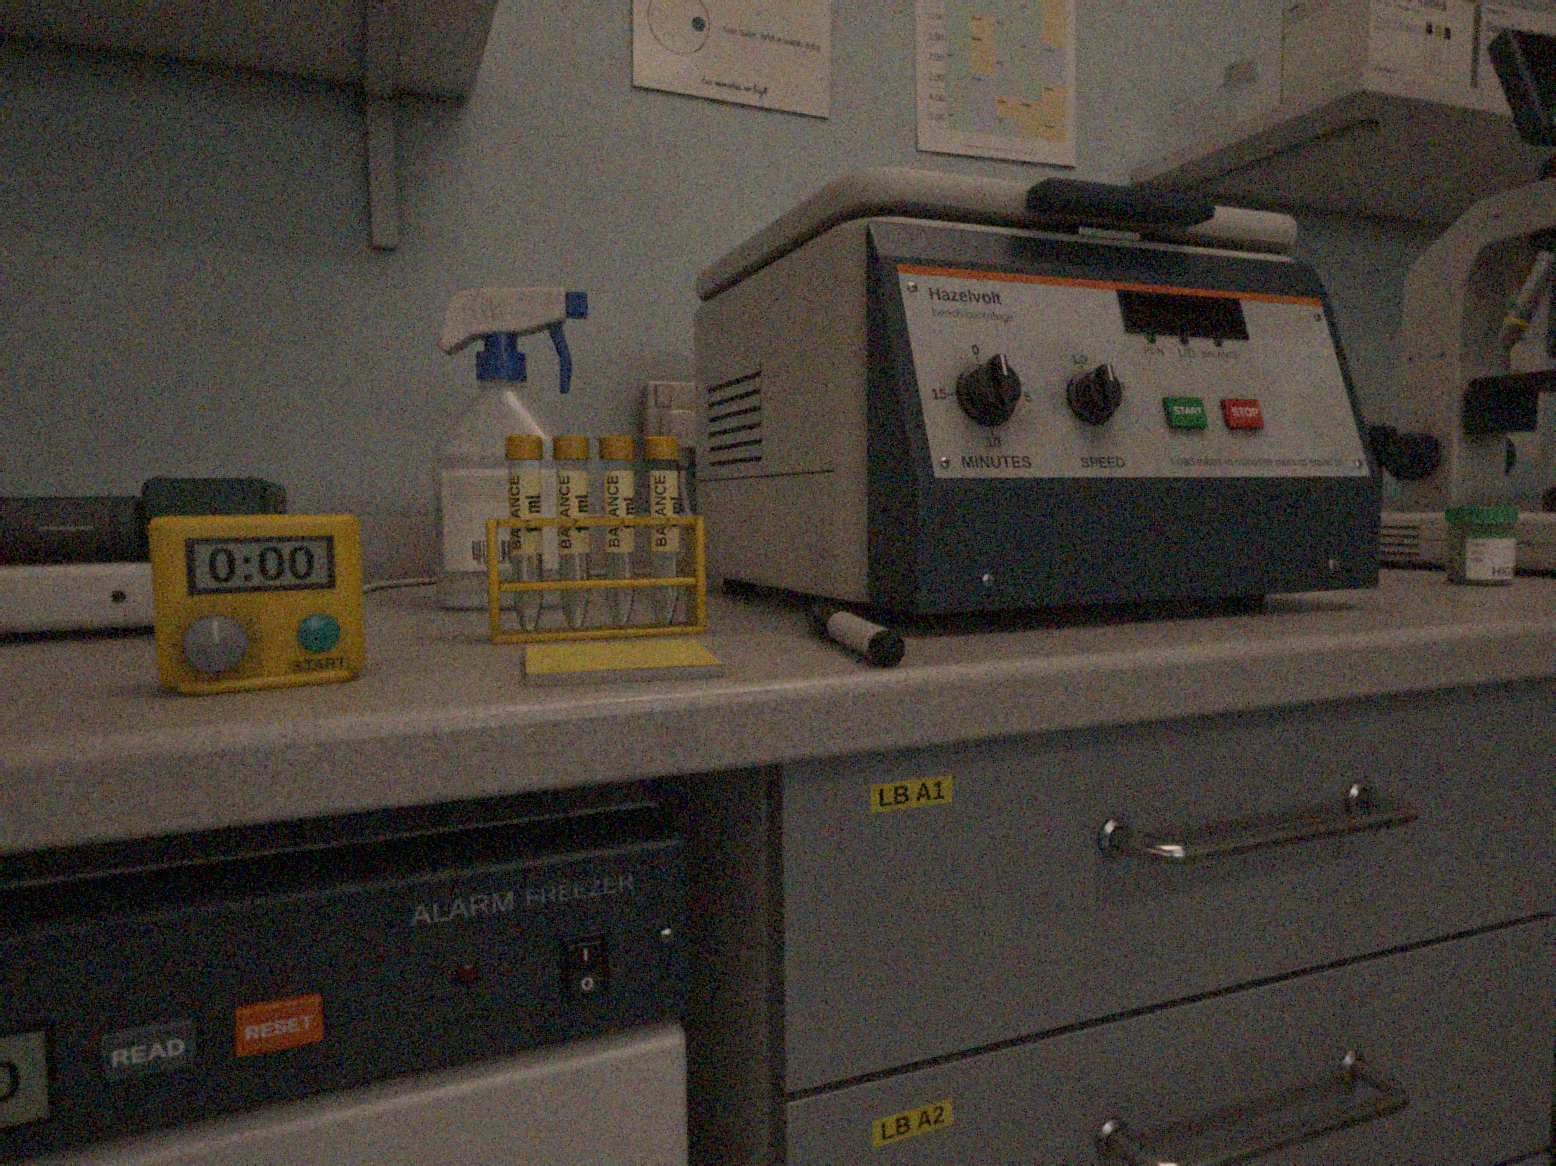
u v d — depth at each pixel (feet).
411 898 1.179
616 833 1.302
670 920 1.300
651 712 1.235
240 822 1.077
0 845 0.999
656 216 3.348
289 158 2.942
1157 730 1.616
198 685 1.246
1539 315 4.988
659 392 3.270
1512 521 2.505
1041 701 1.449
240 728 1.080
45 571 1.759
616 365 3.332
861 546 1.861
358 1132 1.176
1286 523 1.954
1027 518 1.733
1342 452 2.023
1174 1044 1.673
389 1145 1.190
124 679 1.377
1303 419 2.009
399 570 3.070
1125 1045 1.634
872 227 1.774
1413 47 3.311
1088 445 1.799
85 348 2.791
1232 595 1.919
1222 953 1.699
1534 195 2.928
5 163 2.700
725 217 3.436
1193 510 1.867
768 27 3.437
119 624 1.807
